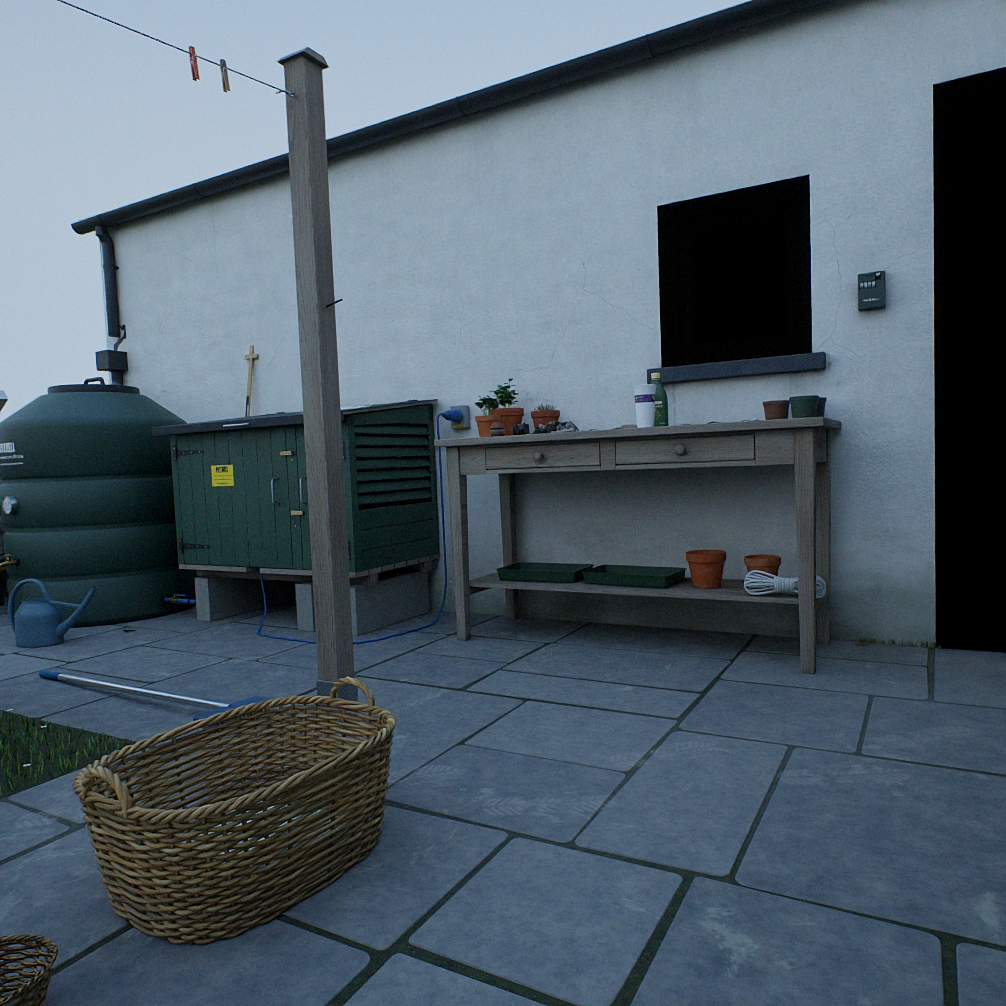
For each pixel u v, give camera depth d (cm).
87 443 375.6
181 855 115.5
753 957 111.6
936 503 301.7
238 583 397.3
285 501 343.0
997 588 382.6
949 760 178.3
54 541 375.1
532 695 240.5
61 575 376.9
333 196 400.5
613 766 182.7
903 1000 101.7
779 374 298.0
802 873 133.2
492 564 369.0
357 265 396.4
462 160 360.6
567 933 119.0
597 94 325.6
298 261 207.9
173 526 407.6
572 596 349.1
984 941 113.5
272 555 349.6
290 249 418.6
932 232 269.5
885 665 257.8
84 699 255.9
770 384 299.6
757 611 308.6
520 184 347.1
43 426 371.6
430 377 378.7
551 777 177.8
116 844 119.8
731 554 312.1
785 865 136.0
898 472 280.0
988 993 102.4
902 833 145.6
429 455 375.0
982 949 111.3
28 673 294.1
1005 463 552.6
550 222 340.8
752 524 307.1
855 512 287.9
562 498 347.9
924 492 276.6
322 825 146.0
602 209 328.7
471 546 374.6
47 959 104.7
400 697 244.0
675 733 202.7
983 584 396.0
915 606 280.5
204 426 355.1
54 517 374.4
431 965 112.7
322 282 207.7
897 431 279.2
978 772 171.8
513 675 263.9
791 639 298.5
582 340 337.3
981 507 562.0
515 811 161.2
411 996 106.3
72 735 219.6
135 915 122.9
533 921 122.5
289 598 429.0
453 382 372.4
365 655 300.4
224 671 284.7
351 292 399.8
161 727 224.2
